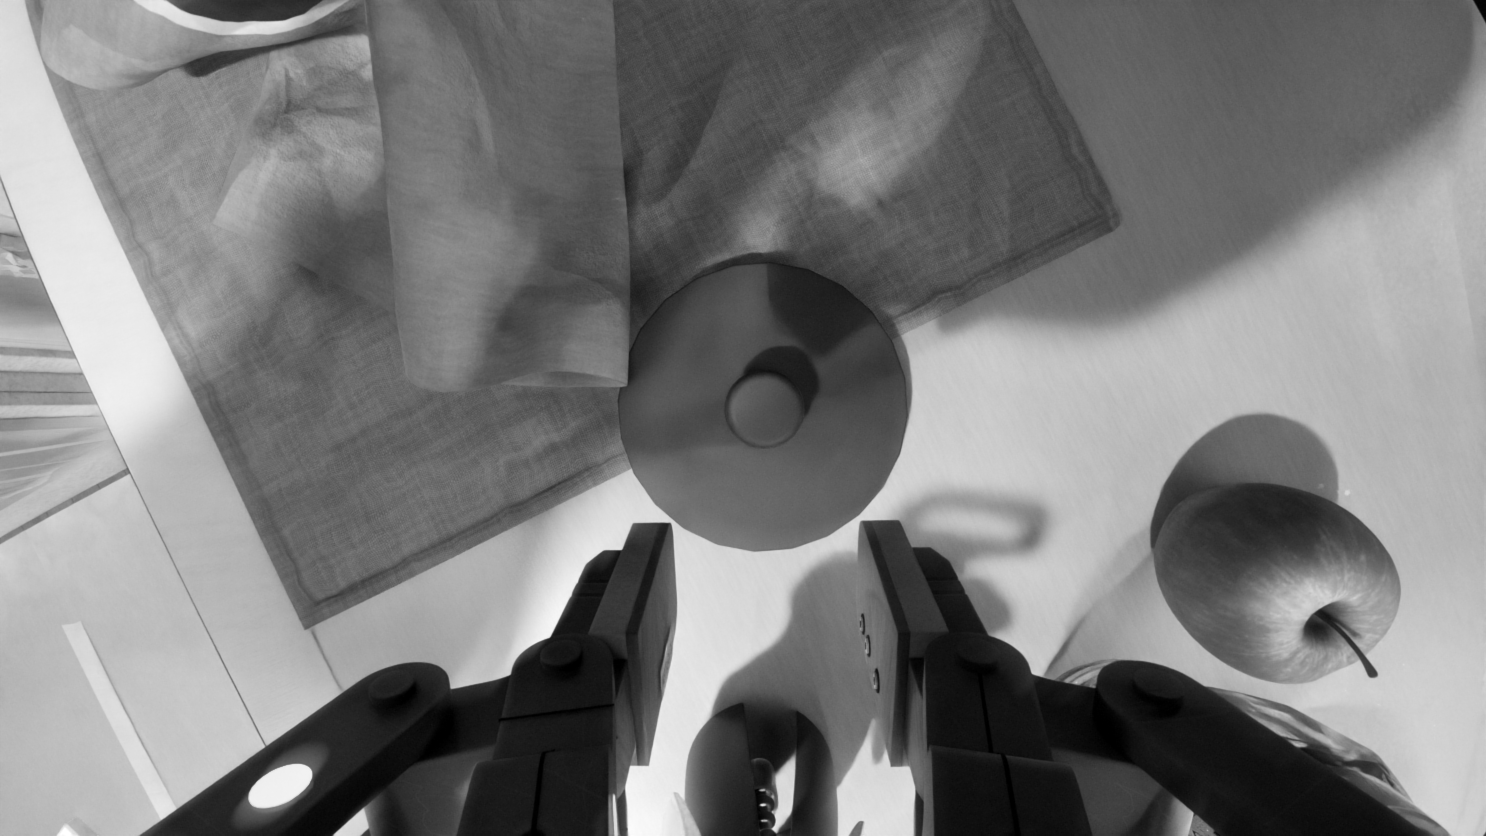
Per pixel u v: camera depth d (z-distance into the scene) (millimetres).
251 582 250
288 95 238
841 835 251
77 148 245
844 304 233
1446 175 242
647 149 244
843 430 234
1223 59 242
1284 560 188
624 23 243
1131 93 243
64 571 1182
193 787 1190
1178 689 72
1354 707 248
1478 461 245
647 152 244
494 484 248
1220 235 244
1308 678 196
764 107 243
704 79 243
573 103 241
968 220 244
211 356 248
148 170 246
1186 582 209
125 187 246
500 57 215
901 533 115
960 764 59
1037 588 248
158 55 201
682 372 234
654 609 104
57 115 246
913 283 244
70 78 210
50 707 1188
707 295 233
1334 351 244
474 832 54
